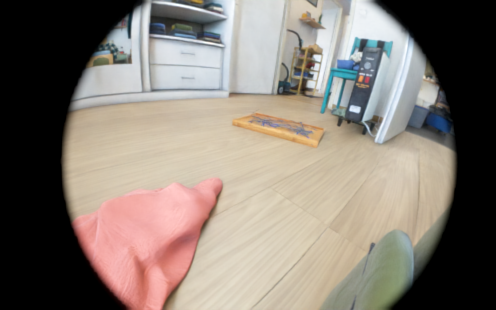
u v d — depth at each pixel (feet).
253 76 7.870
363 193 1.762
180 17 5.290
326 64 14.842
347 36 5.922
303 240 1.160
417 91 4.429
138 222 0.915
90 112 3.190
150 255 0.795
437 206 1.665
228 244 1.065
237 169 1.888
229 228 1.178
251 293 0.820
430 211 1.575
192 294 0.774
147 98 4.463
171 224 0.966
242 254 1.016
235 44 6.637
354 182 1.946
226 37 5.525
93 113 3.139
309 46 10.805
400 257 0.372
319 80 18.856
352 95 3.749
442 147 4.483
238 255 1.007
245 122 3.181
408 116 4.812
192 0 4.338
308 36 10.928
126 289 0.615
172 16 5.140
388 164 2.572
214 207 1.338
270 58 8.005
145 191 1.238
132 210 0.980
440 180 2.306
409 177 2.251
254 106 5.412
